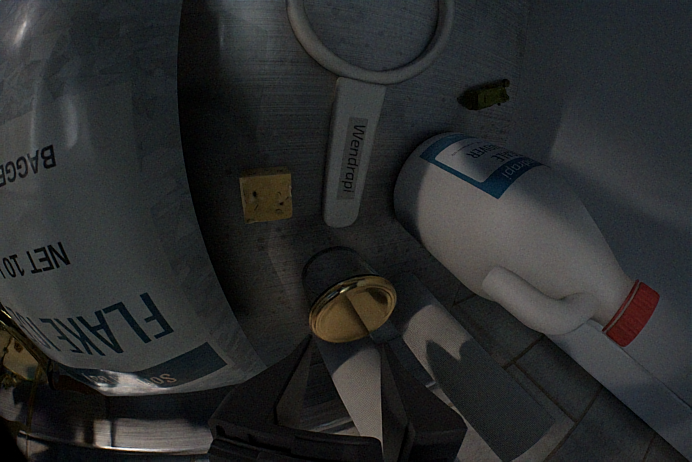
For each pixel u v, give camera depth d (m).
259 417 0.062
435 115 0.244
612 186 0.345
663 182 0.259
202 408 0.216
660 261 0.266
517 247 0.150
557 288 0.138
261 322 0.250
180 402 0.209
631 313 0.103
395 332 0.391
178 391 0.140
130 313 0.091
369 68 0.192
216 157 0.164
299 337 0.290
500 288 0.146
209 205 0.176
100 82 0.057
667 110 0.233
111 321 0.081
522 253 0.148
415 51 0.203
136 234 0.089
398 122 0.228
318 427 0.242
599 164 0.363
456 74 0.233
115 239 0.080
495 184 0.169
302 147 0.196
